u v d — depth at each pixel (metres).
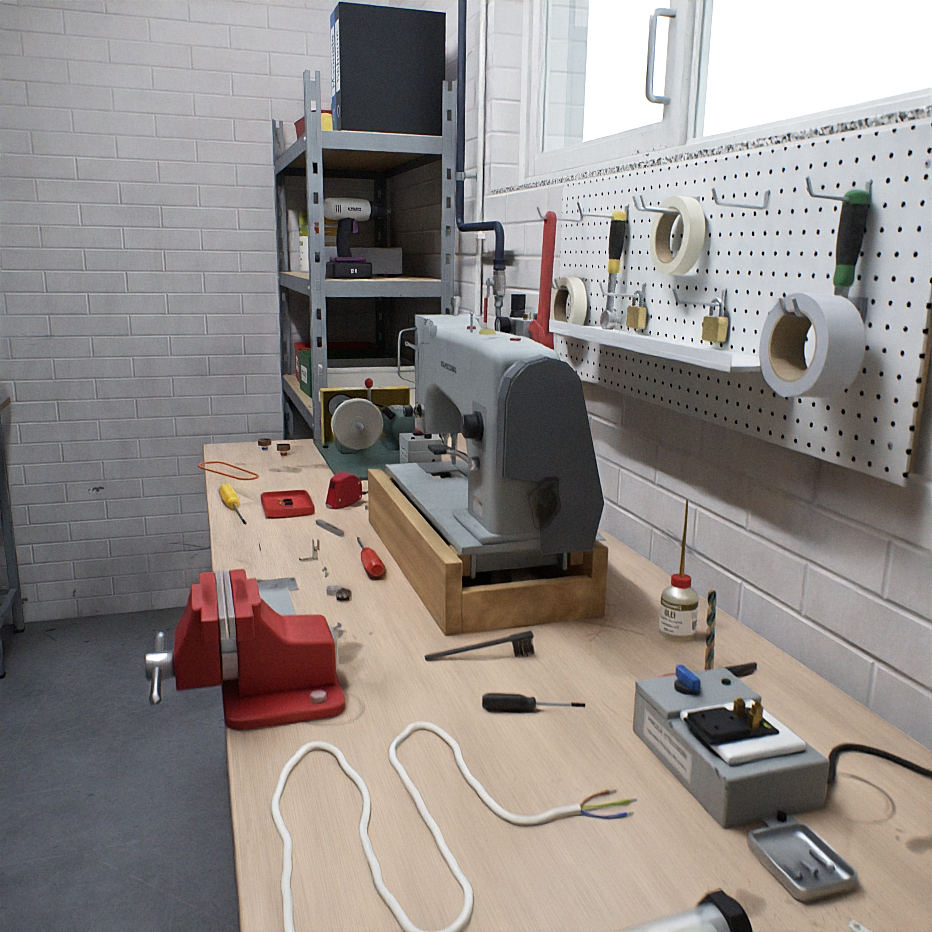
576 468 1.106
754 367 1.052
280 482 1.891
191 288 3.101
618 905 0.676
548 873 0.709
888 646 0.987
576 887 0.694
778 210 1.090
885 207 0.923
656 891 0.691
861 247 0.959
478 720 0.940
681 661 1.085
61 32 2.804
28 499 3.097
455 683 1.020
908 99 1.009
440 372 1.355
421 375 1.470
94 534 3.194
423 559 1.231
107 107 2.892
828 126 1.032
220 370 3.197
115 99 2.894
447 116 2.493
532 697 0.959
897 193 0.907
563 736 0.911
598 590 1.201
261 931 0.644
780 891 0.694
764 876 0.710
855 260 0.945
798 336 1.003
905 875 0.714
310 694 0.961
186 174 3.012
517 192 2.003
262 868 0.710
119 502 3.195
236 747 0.882
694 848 0.742
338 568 1.384
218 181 3.048
